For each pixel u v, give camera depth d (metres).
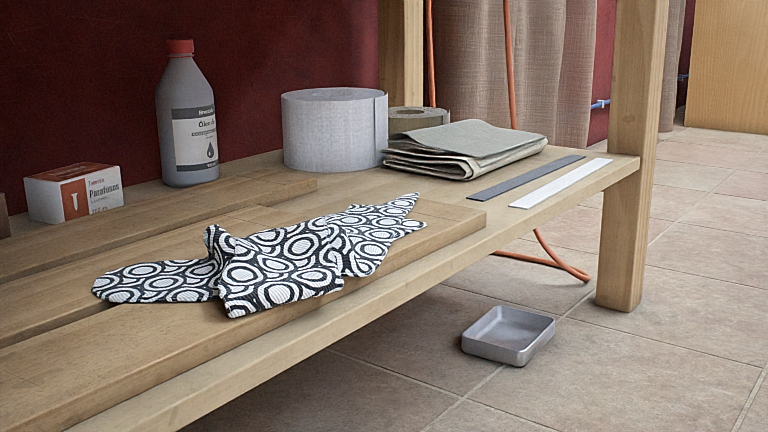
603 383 0.981
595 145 2.450
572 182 0.961
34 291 0.592
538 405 0.932
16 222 0.834
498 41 1.582
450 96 1.550
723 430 0.869
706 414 0.903
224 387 0.494
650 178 1.156
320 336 0.567
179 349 0.493
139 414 0.450
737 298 1.238
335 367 1.035
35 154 0.937
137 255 0.671
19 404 0.427
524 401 0.942
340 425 0.896
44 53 0.923
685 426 0.879
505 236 0.791
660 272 1.358
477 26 1.516
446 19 1.515
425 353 1.071
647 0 1.053
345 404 0.942
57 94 0.947
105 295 0.574
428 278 0.679
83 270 0.636
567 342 1.097
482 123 1.170
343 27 1.368
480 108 1.583
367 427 0.891
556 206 0.888
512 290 1.289
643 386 0.971
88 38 0.968
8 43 0.885
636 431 0.872
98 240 0.713
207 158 0.963
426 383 0.991
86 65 0.973
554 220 1.670
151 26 1.042
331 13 1.336
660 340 1.097
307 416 0.916
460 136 1.084
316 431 0.884
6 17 0.877
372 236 0.690
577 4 1.964
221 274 0.569
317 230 0.645
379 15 1.346
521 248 1.495
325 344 0.573
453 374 1.011
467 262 0.734
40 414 0.418
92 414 0.446
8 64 0.889
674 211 1.724
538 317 1.129
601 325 1.150
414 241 0.698
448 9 1.507
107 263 0.652
